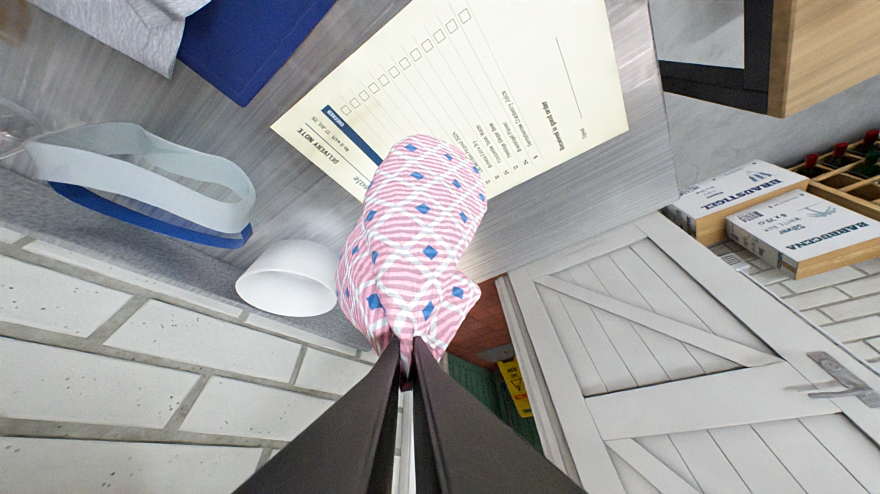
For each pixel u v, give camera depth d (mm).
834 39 196
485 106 251
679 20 881
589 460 994
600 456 983
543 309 1494
